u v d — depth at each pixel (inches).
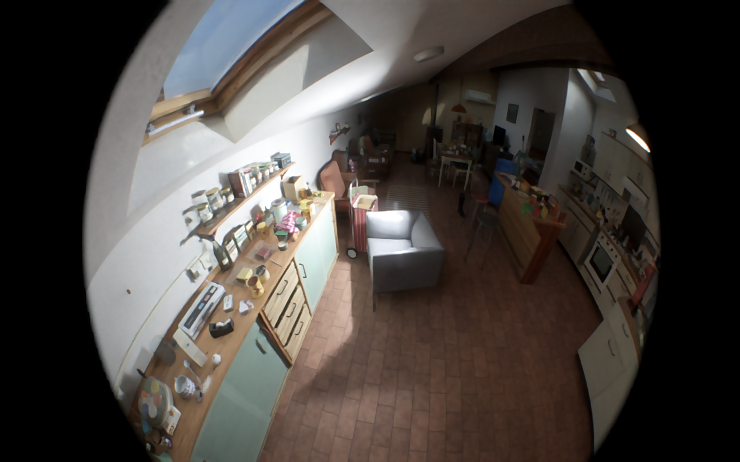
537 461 32.61
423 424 50.98
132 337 21.23
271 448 43.14
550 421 41.39
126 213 15.71
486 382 58.61
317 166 114.23
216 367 30.73
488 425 47.49
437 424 50.53
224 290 44.43
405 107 233.37
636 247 48.13
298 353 68.74
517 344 67.62
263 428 43.00
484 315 79.92
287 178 85.06
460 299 87.24
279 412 52.21
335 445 46.54
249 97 34.34
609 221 69.79
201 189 42.42
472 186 186.30
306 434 48.20
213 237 47.02
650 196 29.44
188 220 39.31
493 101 203.36
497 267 101.91
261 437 41.41
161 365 26.90
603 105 62.94
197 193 41.26
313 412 53.62
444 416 52.16
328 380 62.00
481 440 44.39
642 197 35.87
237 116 36.94
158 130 19.65
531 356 62.49
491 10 16.85
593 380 39.24
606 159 66.98
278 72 31.14
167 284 33.35
